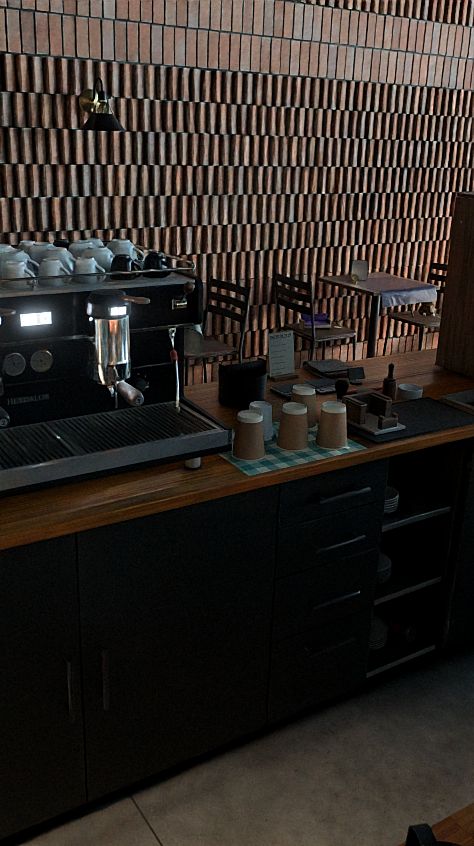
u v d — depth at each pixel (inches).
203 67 187.43
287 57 198.45
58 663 71.02
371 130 219.34
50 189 177.23
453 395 101.76
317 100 207.24
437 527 99.61
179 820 81.35
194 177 196.10
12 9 162.45
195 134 191.53
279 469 77.84
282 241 214.64
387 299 202.75
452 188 241.96
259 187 205.39
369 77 213.46
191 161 193.15
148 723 79.20
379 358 117.77
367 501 86.40
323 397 99.50
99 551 69.64
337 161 216.10
